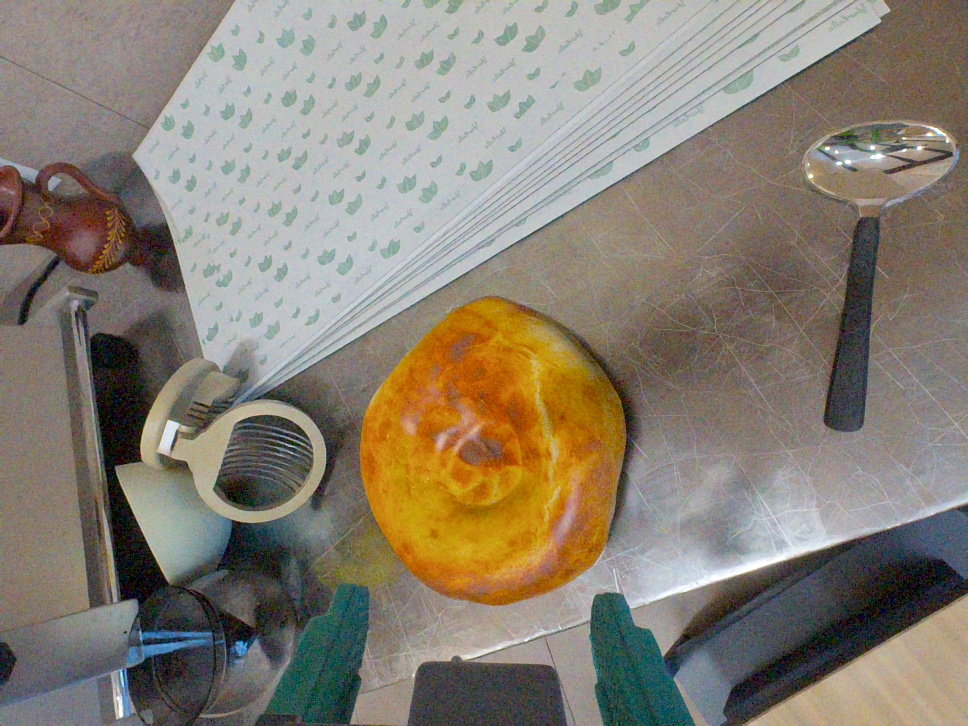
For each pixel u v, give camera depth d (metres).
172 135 0.675
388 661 0.477
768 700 0.470
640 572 0.391
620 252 0.430
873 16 0.368
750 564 0.360
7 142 0.690
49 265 0.848
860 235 0.346
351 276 0.541
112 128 0.720
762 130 0.393
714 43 0.410
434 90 0.521
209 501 0.498
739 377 0.378
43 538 0.573
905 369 0.336
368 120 0.557
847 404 0.341
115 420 0.718
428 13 0.537
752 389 0.373
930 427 0.326
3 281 0.888
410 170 0.523
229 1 0.631
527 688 0.122
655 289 0.413
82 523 0.602
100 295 0.776
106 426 0.726
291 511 0.529
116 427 0.715
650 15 0.431
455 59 0.514
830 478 0.346
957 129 0.340
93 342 0.725
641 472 0.400
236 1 0.596
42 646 0.506
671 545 0.384
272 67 0.614
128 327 0.733
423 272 0.510
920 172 0.342
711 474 0.378
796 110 0.385
